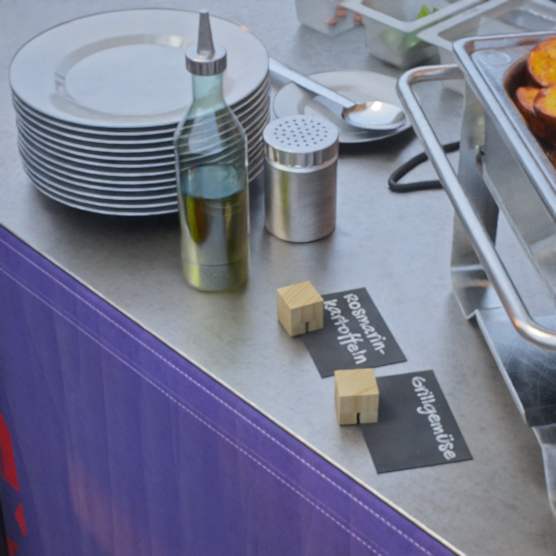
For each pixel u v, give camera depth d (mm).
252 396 1008
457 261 1118
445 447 958
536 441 964
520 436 969
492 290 1114
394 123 1320
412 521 902
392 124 1320
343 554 978
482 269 1124
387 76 1415
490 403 999
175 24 1308
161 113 1159
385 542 926
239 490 1061
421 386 1014
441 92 1415
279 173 1141
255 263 1154
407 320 1085
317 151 1125
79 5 1611
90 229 1201
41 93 1188
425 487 926
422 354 1048
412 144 1324
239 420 1012
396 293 1116
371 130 1302
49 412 1291
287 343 1061
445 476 935
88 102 1197
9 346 1295
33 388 1295
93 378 1180
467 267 1121
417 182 1250
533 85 995
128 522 1256
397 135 1339
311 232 1173
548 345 736
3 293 1253
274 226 1180
